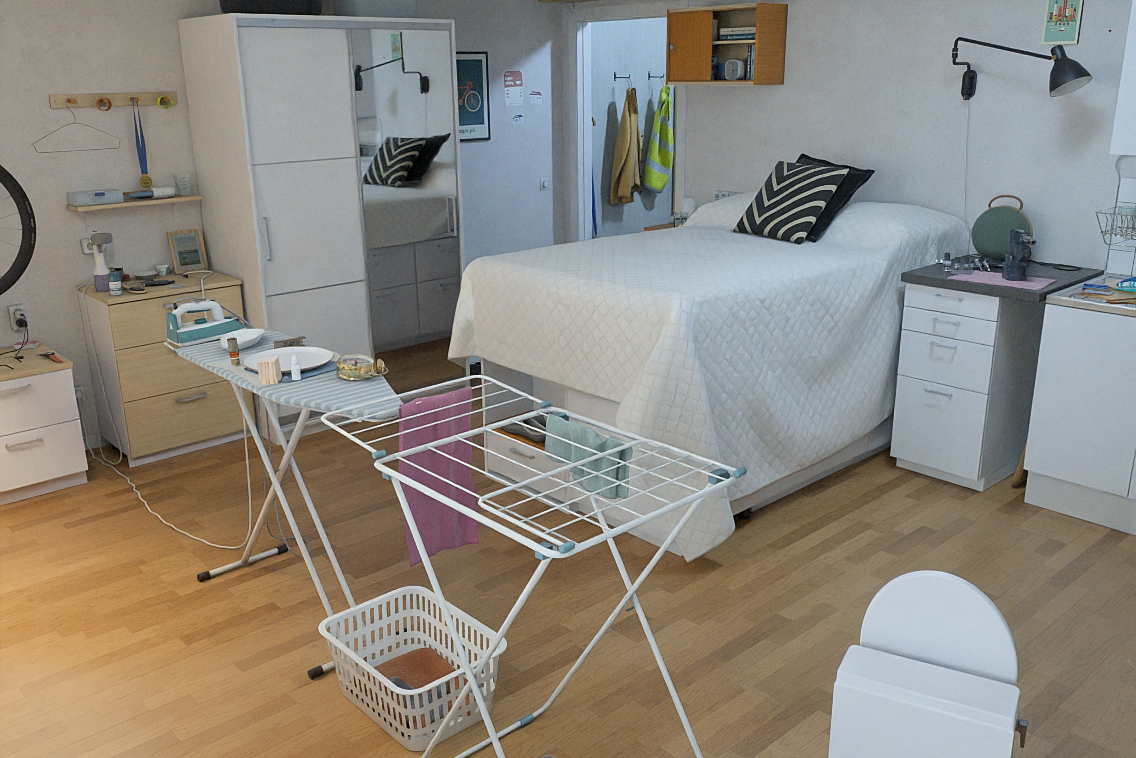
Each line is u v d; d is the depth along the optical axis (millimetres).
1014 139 4372
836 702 2008
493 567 3659
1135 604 3345
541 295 3843
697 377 3391
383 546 3834
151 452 4645
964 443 4181
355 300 5059
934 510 4075
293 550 3812
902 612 2034
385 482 4435
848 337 4095
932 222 4445
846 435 4243
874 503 4148
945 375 4180
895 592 2016
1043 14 4175
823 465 4279
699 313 3417
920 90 4645
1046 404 3918
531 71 6236
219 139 4653
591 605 3389
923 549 3747
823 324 3954
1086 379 3784
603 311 3601
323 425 5078
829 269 3931
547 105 6382
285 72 4550
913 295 4212
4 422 4136
